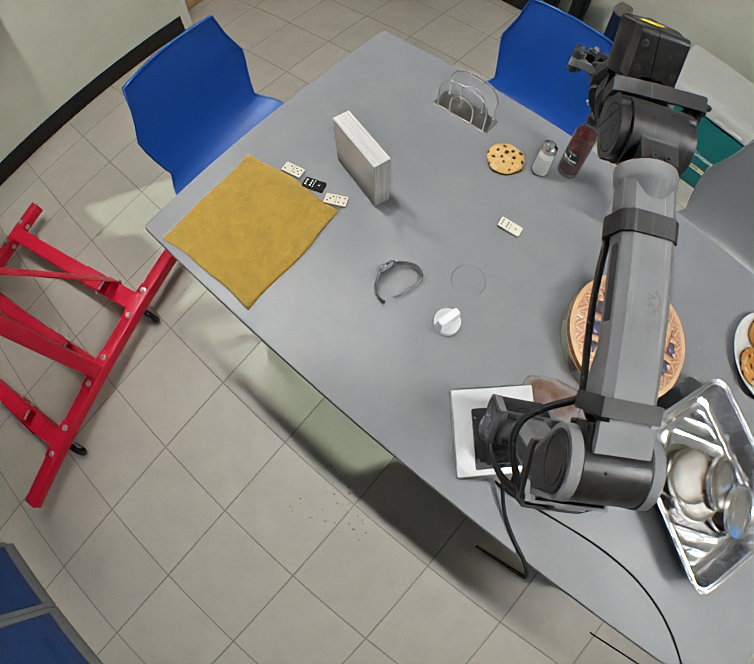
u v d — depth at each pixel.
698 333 0.793
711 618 0.607
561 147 0.946
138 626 1.224
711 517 0.652
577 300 0.763
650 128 0.306
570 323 0.749
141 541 1.325
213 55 1.134
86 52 1.821
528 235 0.866
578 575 0.651
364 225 0.873
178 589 1.275
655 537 0.666
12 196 1.827
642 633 0.609
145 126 1.068
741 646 0.582
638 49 0.312
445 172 0.917
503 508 0.682
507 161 0.914
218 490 1.392
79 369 1.288
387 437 0.736
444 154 0.934
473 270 0.839
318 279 0.834
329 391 0.763
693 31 1.662
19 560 1.252
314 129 0.961
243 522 1.358
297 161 0.930
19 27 1.460
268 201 0.892
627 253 0.310
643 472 0.294
